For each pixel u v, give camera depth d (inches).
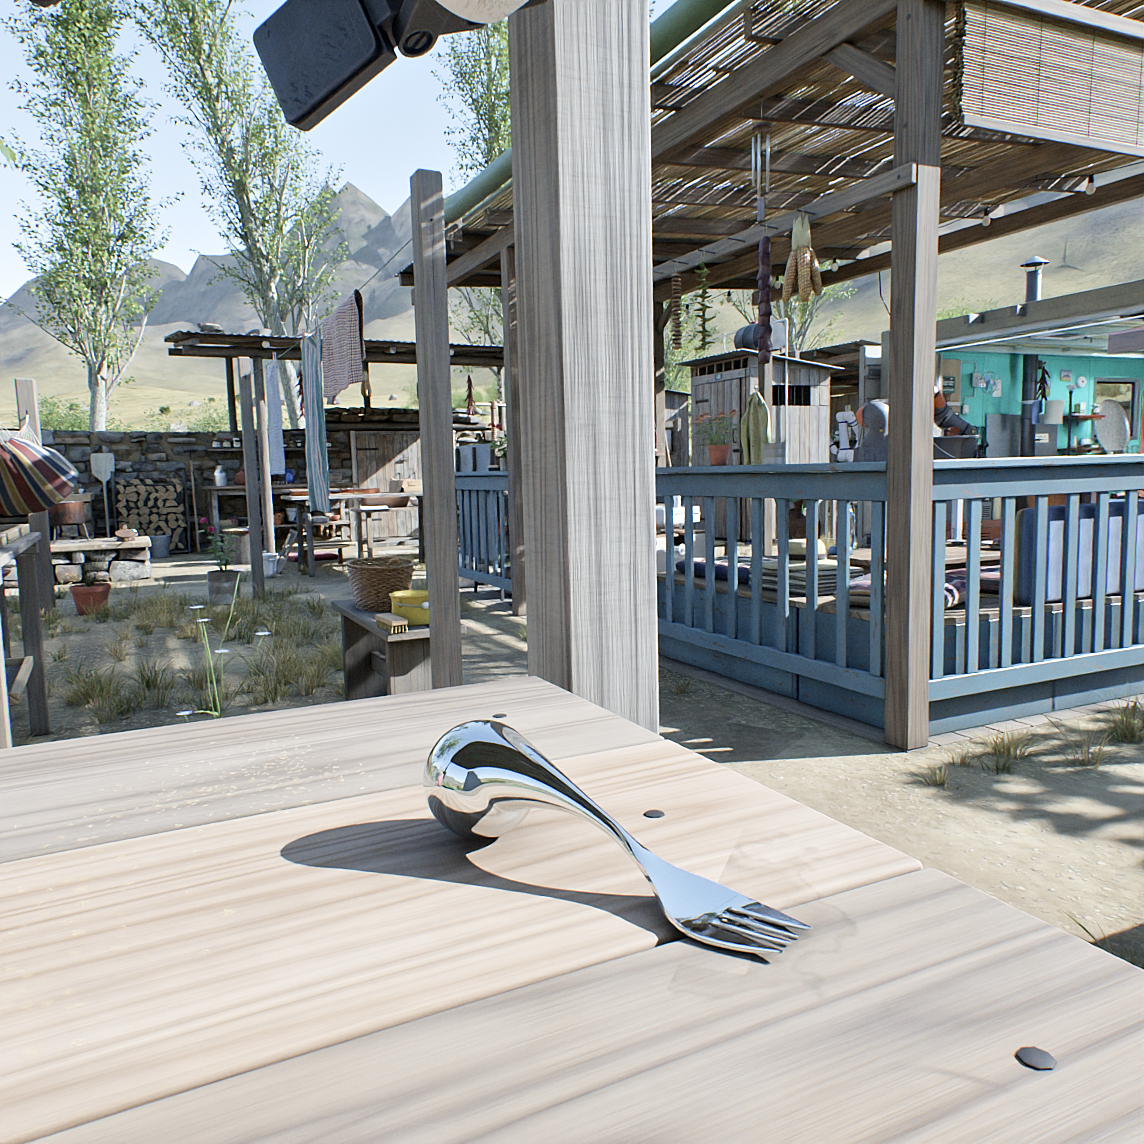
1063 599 128.66
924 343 110.12
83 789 17.82
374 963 11.21
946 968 10.83
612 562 26.85
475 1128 8.40
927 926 11.79
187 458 452.90
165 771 18.74
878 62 113.00
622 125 25.79
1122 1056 9.26
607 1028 9.80
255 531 267.33
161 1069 9.38
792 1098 8.69
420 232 103.62
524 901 12.68
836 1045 9.45
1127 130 119.65
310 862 14.15
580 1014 10.06
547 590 27.40
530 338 27.24
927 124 107.27
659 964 11.01
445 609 108.58
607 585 26.84
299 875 13.70
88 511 387.87
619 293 26.20
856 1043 9.48
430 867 13.84
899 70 108.65
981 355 318.53
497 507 254.51
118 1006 10.51
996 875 80.79
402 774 18.11
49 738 131.09
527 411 27.82
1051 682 130.68
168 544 425.75
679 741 121.34
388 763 18.82
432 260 104.36
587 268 25.68
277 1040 9.77
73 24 509.22
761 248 127.35
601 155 25.58
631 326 26.46
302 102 10.77
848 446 547.11
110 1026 10.14
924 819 93.45
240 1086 9.07
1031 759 111.38
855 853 13.99
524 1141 8.22
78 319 522.29
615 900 12.64
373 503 378.68
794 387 429.04
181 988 10.82
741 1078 8.98
